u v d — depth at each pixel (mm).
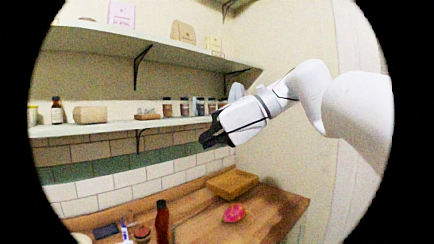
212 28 1033
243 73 1097
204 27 989
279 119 951
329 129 213
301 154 860
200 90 980
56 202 507
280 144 953
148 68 765
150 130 775
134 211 710
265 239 556
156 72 793
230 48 1154
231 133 382
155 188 795
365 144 110
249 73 1096
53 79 515
